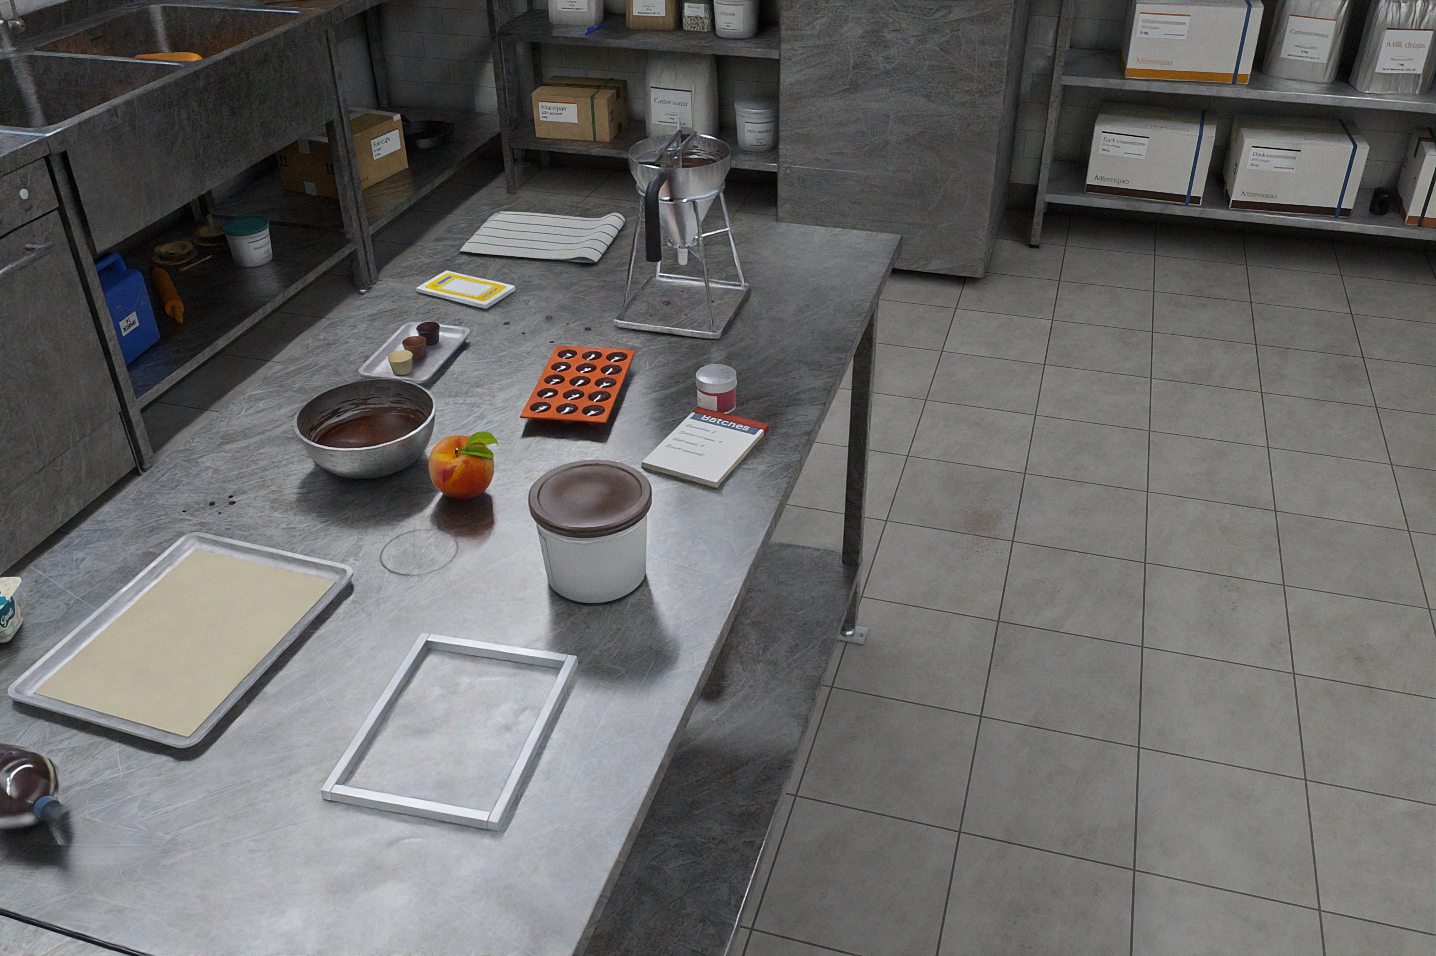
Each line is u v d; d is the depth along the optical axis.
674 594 1.350
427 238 4.478
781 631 2.359
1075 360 3.647
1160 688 2.499
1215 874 2.118
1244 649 2.592
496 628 1.308
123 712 1.204
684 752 2.104
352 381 1.756
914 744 2.383
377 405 1.628
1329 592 2.742
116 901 1.025
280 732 1.185
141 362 3.299
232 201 4.269
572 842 1.071
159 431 3.388
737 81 4.684
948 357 3.673
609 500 1.310
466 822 1.085
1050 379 3.555
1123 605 2.717
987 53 3.643
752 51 4.235
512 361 1.798
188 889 1.034
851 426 2.350
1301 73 3.901
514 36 4.462
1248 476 3.128
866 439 2.357
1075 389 3.505
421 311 1.939
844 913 2.066
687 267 2.062
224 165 3.290
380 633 1.303
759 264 2.068
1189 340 3.742
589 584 1.319
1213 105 4.229
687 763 2.083
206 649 1.280
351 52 4.945
